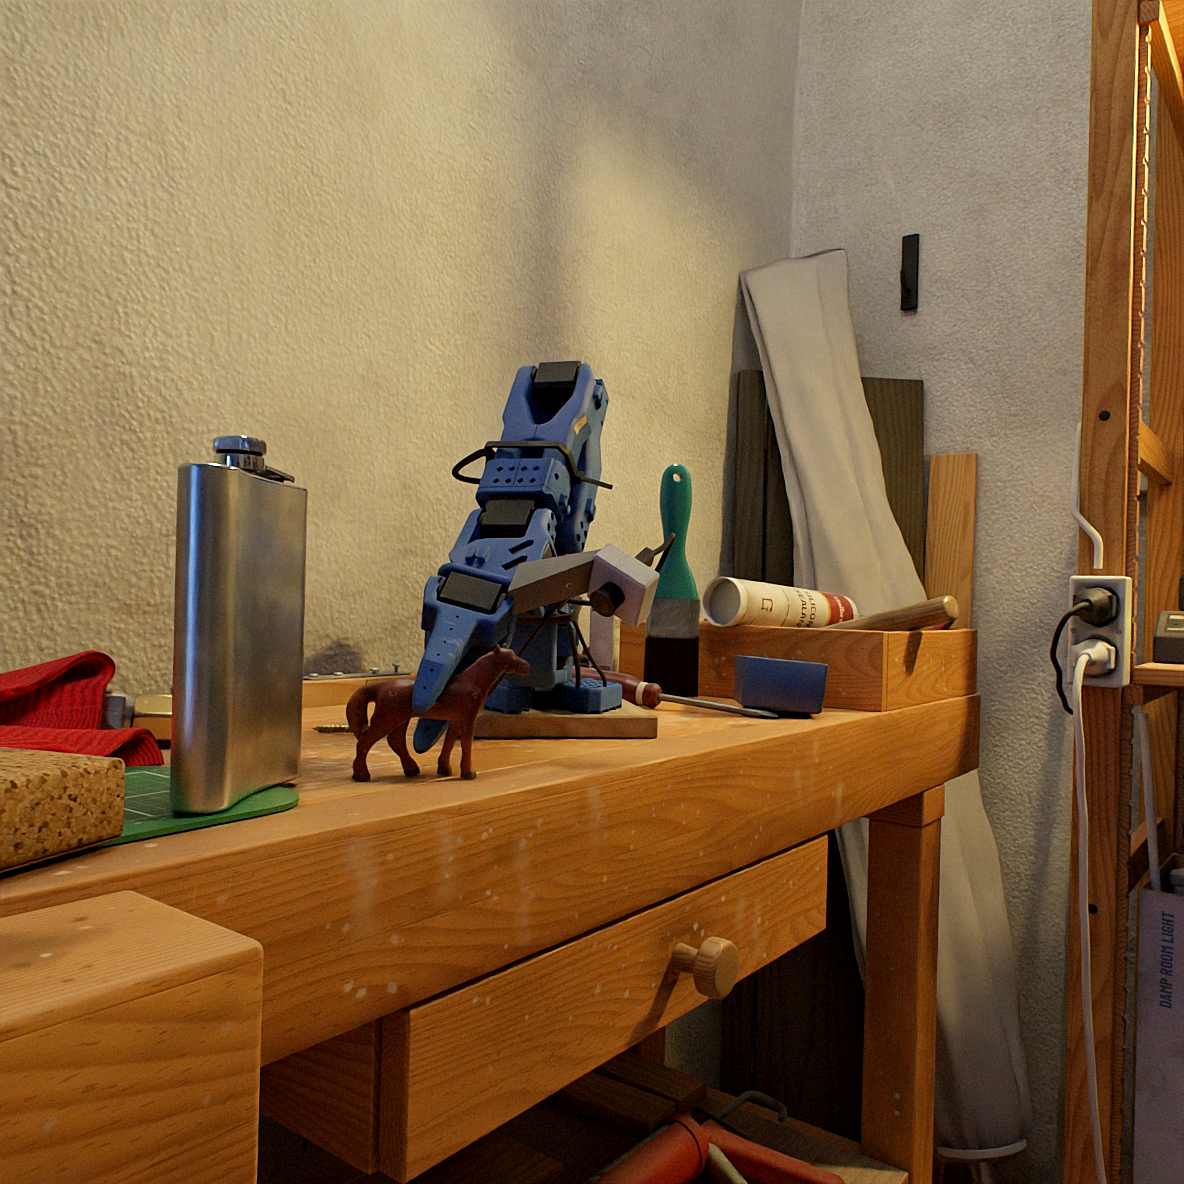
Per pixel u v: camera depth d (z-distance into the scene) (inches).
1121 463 40.07
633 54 55.28
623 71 54.44
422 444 43.04
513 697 25.56
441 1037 17.32
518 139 47.66
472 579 21.04
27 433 30.10
